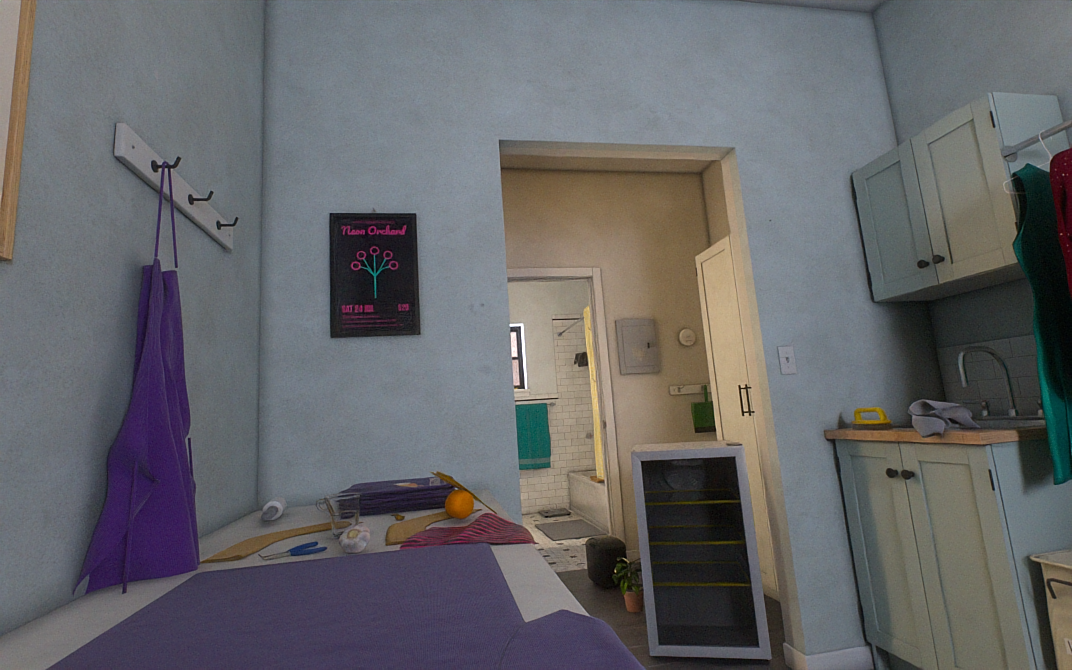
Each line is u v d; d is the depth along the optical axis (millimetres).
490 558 903
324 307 1869
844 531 2081
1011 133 1767
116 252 994
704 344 3971
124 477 929
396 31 2101
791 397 2140
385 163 2000
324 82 2011
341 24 2064
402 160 2014
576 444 5884
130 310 1034
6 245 715
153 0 1169
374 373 1861
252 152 1805
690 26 2364
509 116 2127
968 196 1863
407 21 2117
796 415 2130
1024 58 1931
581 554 3900
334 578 845
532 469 5750
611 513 3655
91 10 946
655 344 3871
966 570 1618
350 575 856
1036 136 1641
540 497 5714
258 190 1854
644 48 2300
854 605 2036
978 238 1835
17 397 744
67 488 838
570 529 4734
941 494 1689
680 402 3857
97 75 956
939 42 2245
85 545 876
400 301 1915
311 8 2053
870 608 1975
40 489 781
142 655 591
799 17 2487
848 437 2011
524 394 5865
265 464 1749
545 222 3907
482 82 2131
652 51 2305
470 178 2051
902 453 1815
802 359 2179
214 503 1390
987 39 2054
